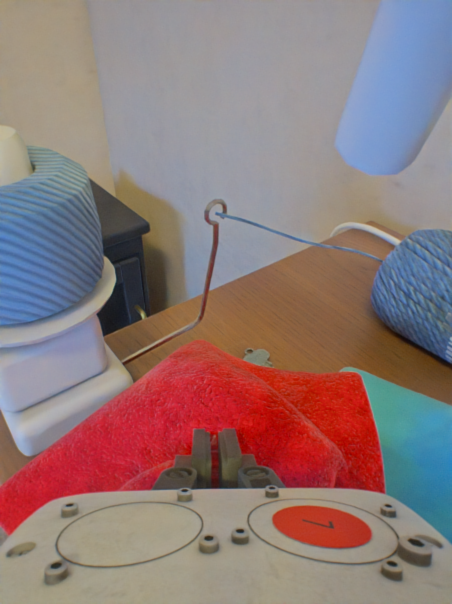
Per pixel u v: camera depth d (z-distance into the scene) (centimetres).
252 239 79.2
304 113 59.2
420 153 48.4
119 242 83.0
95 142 112.5
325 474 20.9
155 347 32.6
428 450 27.0
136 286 90.5
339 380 28.7
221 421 22.4
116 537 8.9
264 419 21.9
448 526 24.2
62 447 25.0
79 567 7.9
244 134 70.5
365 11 47.5
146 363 34.4
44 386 26.4
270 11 57.5
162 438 23.3
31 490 24.3
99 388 28.6
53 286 21.7
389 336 36.9
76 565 8.0
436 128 46.0
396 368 34.0
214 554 8.1
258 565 7.7
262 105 64.9
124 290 89.5
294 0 54.0
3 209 19.0
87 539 8.9
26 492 24.3
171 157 91.4
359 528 9.3
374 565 7.9
